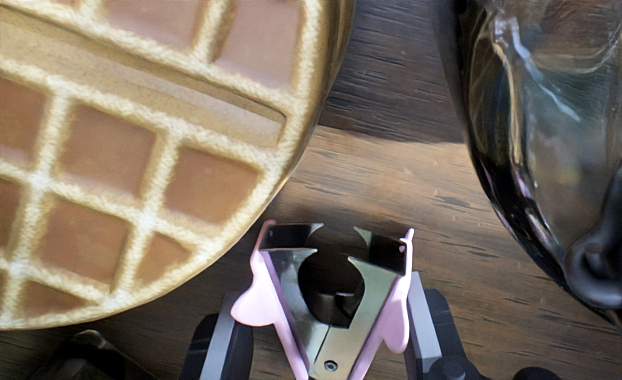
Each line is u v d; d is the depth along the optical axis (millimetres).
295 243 153
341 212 165
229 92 118
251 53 113
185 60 113
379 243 150
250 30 112
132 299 127
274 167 118
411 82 154
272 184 119
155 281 126
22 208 123
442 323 144
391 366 178
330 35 115
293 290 148
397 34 151
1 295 128
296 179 163
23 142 121
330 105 157
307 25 110
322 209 165
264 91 114
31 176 120
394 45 152
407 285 139
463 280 169
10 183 123
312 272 170
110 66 118
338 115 158
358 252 168
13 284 127
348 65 154
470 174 161
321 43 112
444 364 123
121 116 117
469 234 166
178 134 117
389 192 163
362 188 163
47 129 118
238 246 169
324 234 167
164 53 113
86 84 116
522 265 168
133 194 123
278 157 118
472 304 171
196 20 112
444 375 118
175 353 179
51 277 127
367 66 154
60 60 117
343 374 160
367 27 151
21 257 125
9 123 120
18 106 119
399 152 160
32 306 130
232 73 114
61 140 118
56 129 117
